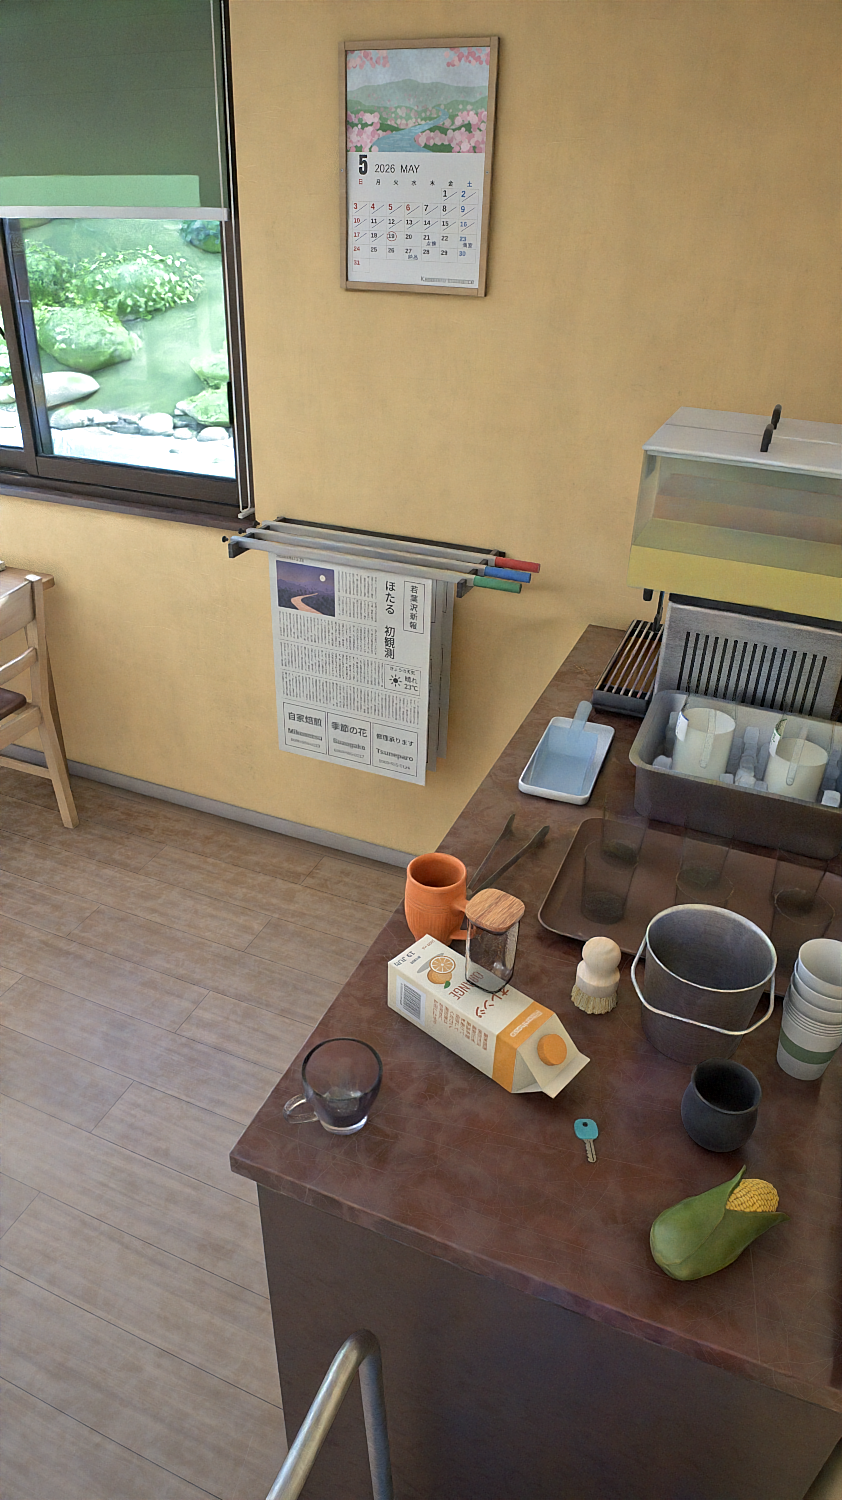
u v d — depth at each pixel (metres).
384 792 2.610
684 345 1.798
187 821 2.870
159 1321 1.574
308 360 2.109
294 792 2.742
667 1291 0.807
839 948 0.989
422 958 1.068
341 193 1.895
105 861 2.685
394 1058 1.028
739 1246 0.809
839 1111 0.978
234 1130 1.918
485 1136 0.944
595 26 1.607
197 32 1.869
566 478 2.009
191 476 2.419
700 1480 0.874
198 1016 2.186
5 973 2.283
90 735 2.972
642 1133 0.951
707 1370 0.785
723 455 1.441
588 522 2.036
